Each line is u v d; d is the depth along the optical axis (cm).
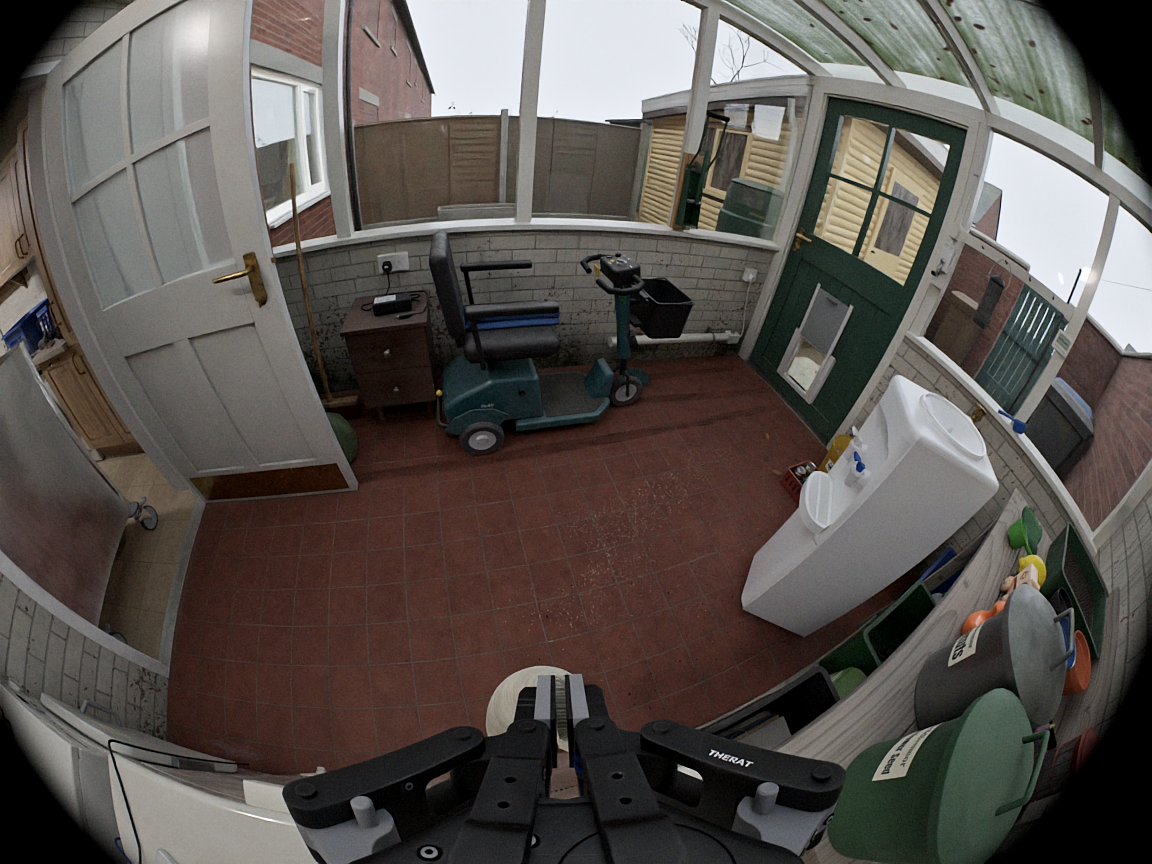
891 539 68.4
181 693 61.7
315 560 119.1
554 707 9.7
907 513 62.8
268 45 118.8
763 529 146.4
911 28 40.1
